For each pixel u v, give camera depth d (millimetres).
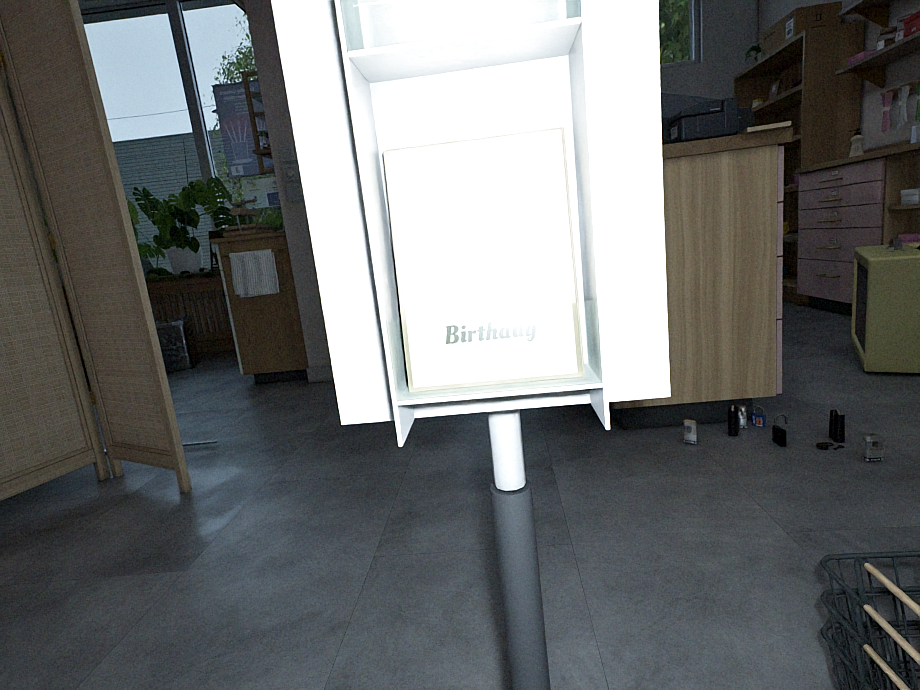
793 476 1434
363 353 382
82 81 1545
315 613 1102
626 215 352
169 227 4705
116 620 1160
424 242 341
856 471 1427
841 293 3178
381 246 333
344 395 389
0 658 1092
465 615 1045
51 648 1100
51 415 1823
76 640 1114
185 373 3780
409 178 339
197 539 1457
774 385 1774
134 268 1624
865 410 1816
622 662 896
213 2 5074
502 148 333
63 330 1853
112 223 1641
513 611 472
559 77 338
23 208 1765
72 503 1793
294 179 2861
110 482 1935
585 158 308
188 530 1513
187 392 3193
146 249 4903
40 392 1796
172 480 1884
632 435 1815
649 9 328
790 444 1623
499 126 346
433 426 2121
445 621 1035
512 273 338
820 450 1565
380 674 927
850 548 1123
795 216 4253
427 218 339
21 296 1754
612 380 374
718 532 1222
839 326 3002
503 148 333
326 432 2196
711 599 1017
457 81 342
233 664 992
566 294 336
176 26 4905
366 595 1139
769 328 1739
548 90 340
